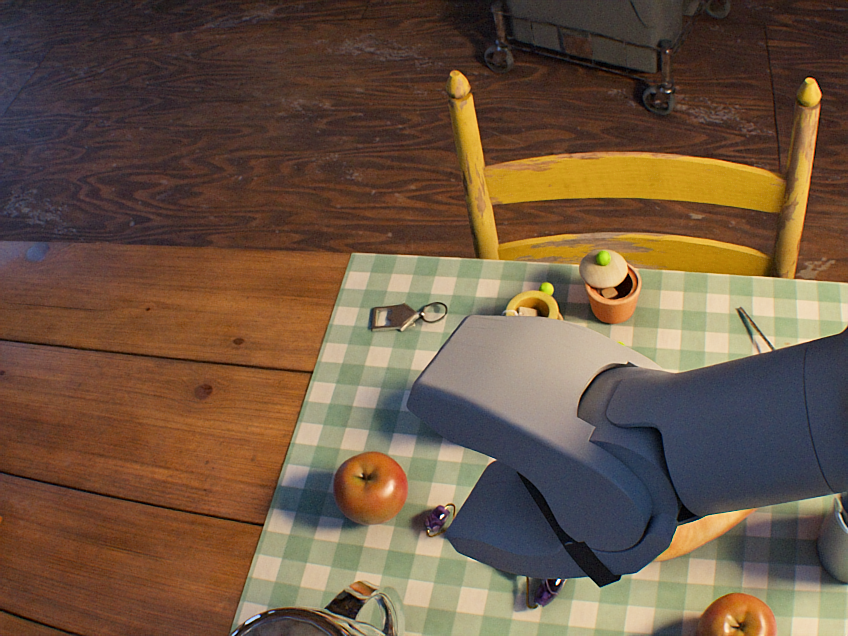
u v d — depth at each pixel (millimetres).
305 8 2780
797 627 699
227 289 1057
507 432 374
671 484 365
